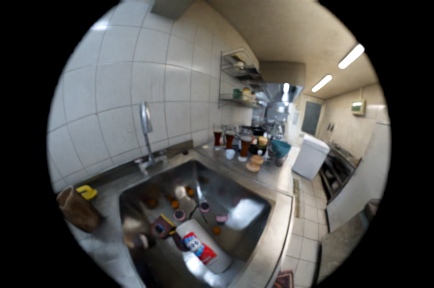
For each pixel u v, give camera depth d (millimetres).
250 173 463
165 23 164
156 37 199
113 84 174
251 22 383
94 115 141
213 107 788
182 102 537
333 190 635
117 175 269
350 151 544
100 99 145
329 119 1504
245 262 94
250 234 265
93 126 147
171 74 398
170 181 455
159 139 489
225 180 421
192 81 530
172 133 554
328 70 490
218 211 488
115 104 221
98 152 187
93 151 161
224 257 165
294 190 1121
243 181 395
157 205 399
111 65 117
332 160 976
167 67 357
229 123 1092
